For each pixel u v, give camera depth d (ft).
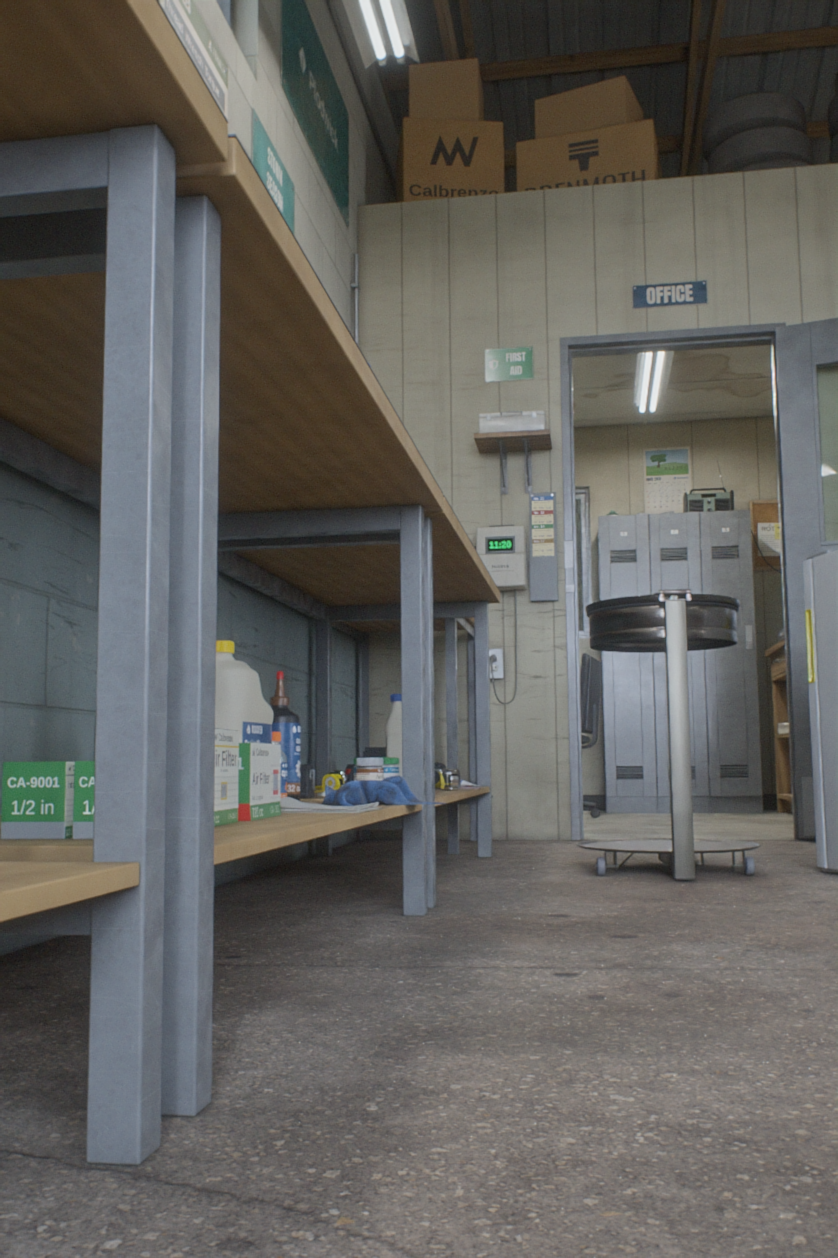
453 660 12.608
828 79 21.223
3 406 5.516
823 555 9.945
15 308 4.341
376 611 12.438
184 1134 3.036
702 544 22.077
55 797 3.821
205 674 3.360
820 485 14.184
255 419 5.760
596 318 15.182
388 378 15.558
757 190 15.020
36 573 6.453
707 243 15.051
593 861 11.316
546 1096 3.352
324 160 13.843
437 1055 3.835
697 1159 2.809
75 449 6.274
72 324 4.503
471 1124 3.098
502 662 14.726
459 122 16.369
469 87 16.569
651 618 9.716
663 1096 3.341
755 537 23.342
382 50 11.781
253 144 10.873
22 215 3.590
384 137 18.153
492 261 15.501
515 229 15.498
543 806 14.598
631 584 22.213
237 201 3.534
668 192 15.211
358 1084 3.496
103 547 2.985
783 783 21.396
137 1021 2.833
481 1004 4.641
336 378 5.161
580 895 8.424
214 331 3.524
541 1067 3.672
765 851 12.370
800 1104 3.251
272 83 11.667
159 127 3.121
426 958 5.748
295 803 6.105
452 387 15.398
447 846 13.561
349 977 5.257
